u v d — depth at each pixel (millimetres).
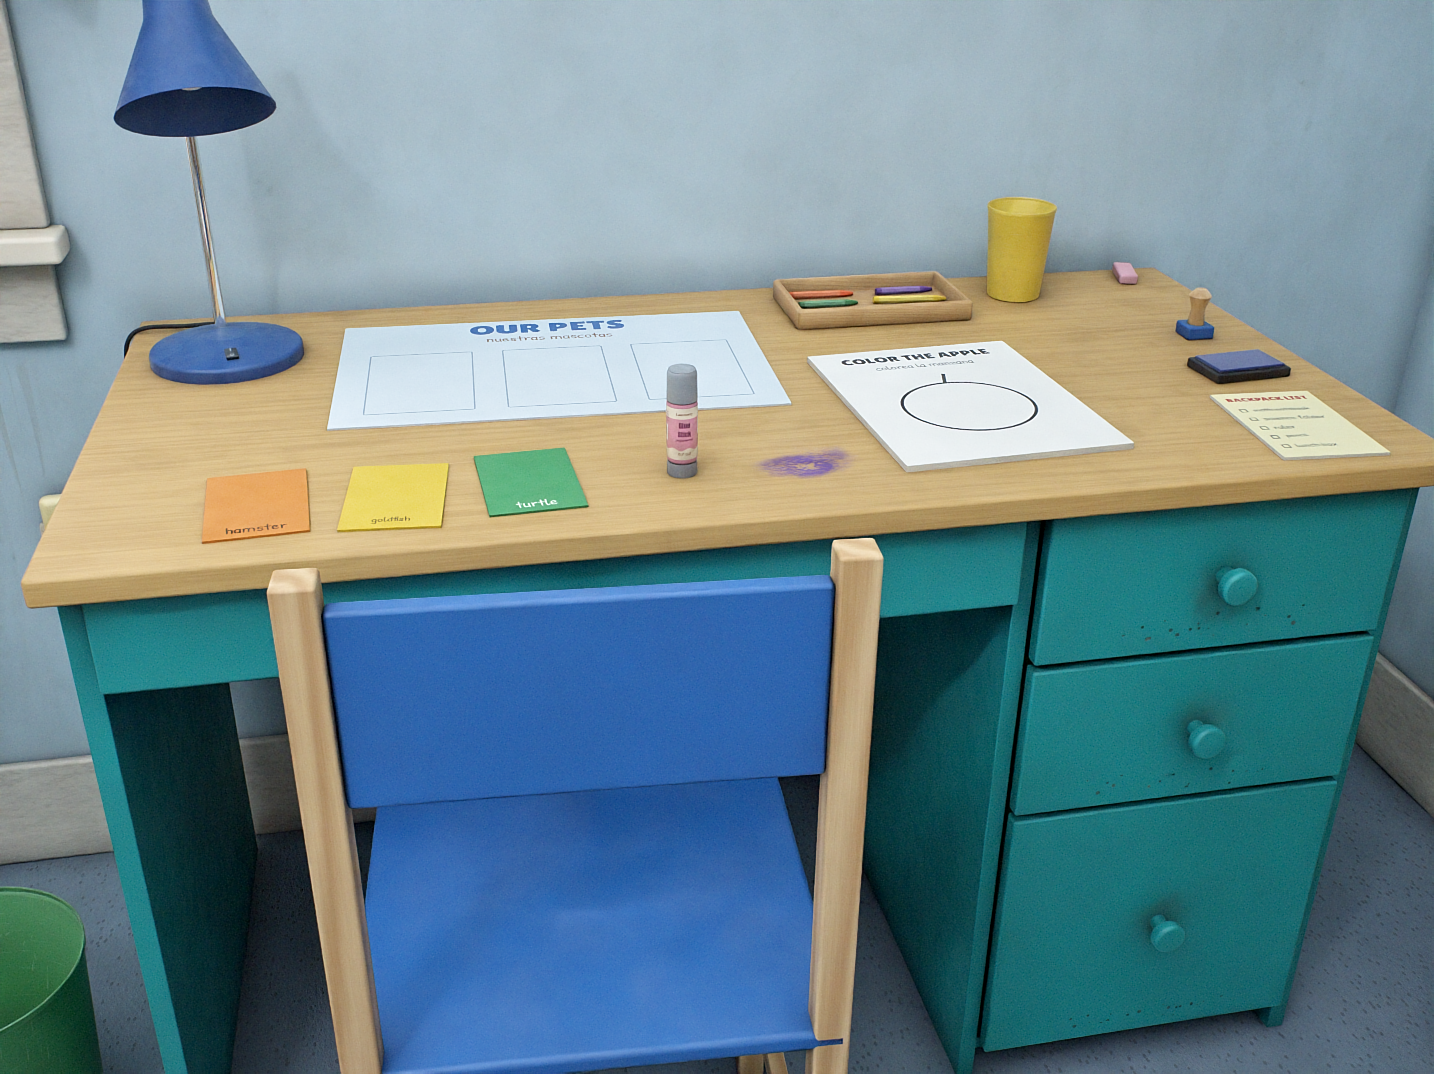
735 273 1706
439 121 1559
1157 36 1680
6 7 1422
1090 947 1482
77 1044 1376
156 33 1247
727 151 1638
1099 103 1703
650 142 1615
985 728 1381
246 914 1746
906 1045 1599
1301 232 1836
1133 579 1279
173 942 1322
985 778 1393
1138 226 1785
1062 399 1370
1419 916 1793
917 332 1558
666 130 1613
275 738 1851
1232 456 1269
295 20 1485
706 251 1686
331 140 1545
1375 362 1949
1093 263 1796
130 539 1107
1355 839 1926
